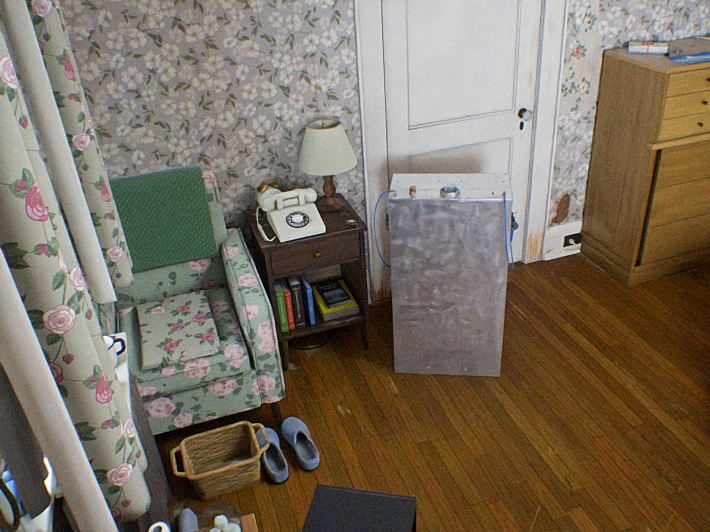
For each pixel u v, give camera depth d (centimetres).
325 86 267.0
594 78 308.4
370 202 298.4
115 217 189.9
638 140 290.6
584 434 240.1
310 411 260.3
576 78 305.1
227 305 253.8
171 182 249.1
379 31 261.4
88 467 106.4
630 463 226.7
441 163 304.5
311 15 251.4
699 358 272.7
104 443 112.5
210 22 240.5
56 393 97.8
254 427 234.9
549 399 257.5
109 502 119.6
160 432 231.5
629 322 297.8
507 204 229.8
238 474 222.5
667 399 252.9
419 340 266.9
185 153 261.2
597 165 323.0
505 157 314.8
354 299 288.1
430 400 261.5
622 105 295.5
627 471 223.8
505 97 298.8
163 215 251.8
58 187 172.6
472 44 280.7
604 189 321.9
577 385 263.5
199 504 223.1
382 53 266.3
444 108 291.2
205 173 254.1
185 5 234.8
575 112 314.2
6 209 88.2
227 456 239.3
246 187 276.9
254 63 253.1
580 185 337.4
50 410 98.6
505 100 299.6
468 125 298.3
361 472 231.5
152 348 226.4
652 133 281.1
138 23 232.5
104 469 115.3
